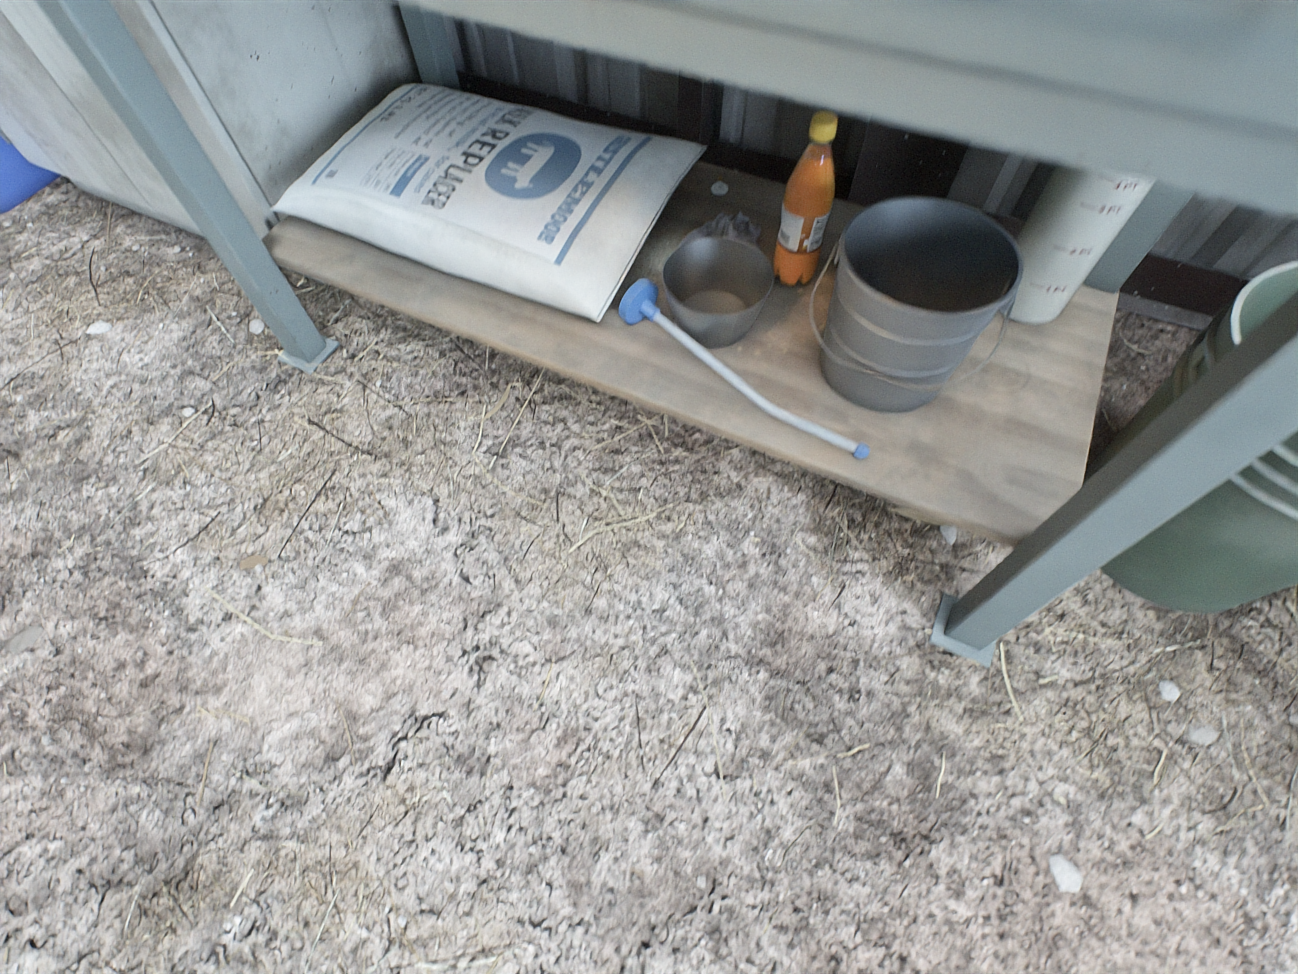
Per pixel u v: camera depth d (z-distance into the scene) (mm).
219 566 984
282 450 1091
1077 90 363
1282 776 808
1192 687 864
